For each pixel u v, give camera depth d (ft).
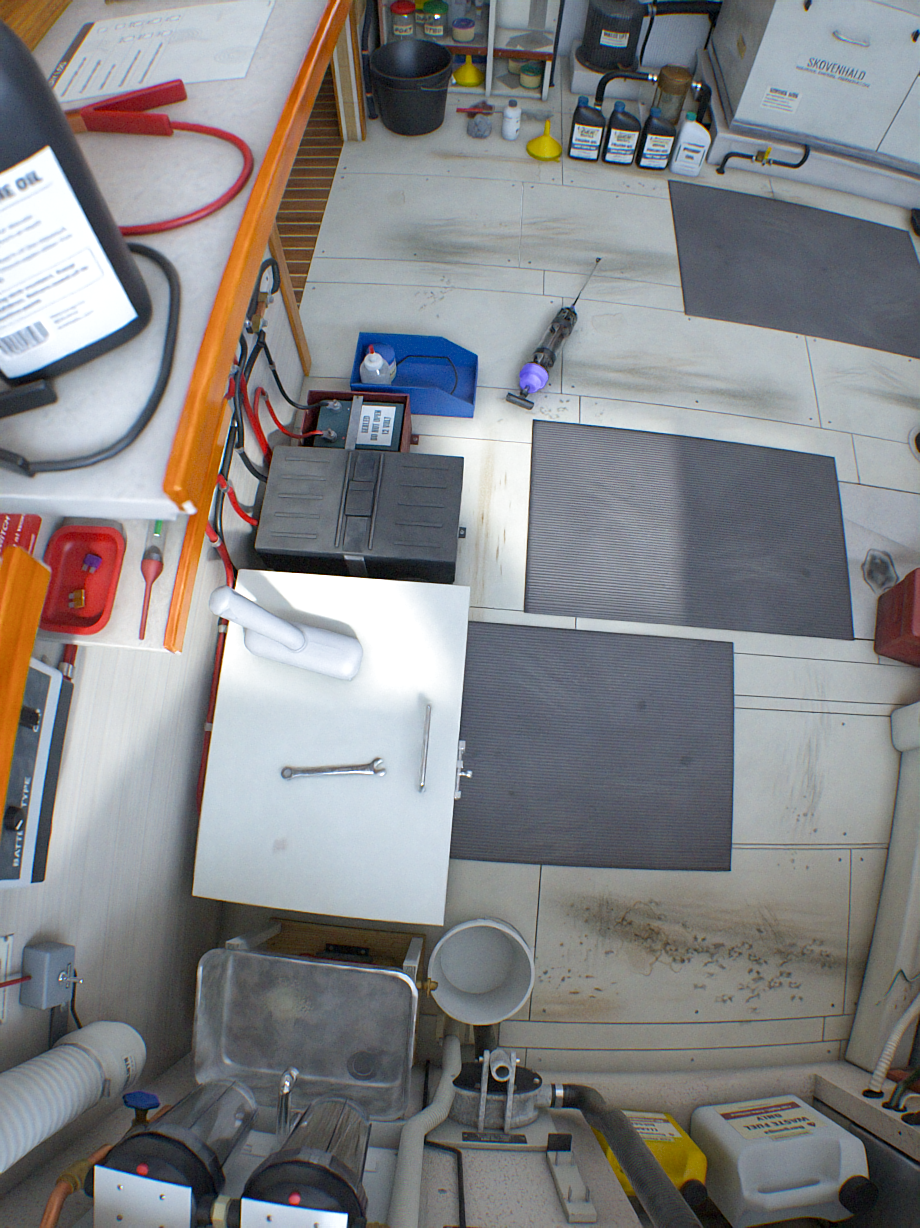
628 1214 2.432
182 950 3.998
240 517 4.723
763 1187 3.218
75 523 2.507
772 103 6.011
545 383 5.883
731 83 6.275
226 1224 1.788
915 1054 4.096
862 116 5.890
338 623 4.195
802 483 5.792
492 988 4.645
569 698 5.245
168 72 1.610
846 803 5.027
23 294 1.063
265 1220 1.752
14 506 1.298
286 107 1.479
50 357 1.223
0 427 1.268
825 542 5.637
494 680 5.272
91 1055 2.280
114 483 1.230
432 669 4.123
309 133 7.046
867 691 5.282
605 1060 4.503
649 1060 4.498
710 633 5.407
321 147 6.965
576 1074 4.413
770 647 5.379
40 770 1.991
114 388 1.290
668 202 6.768
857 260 6.627
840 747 5.153
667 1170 3.416
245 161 1.453
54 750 2.184
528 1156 3.046
